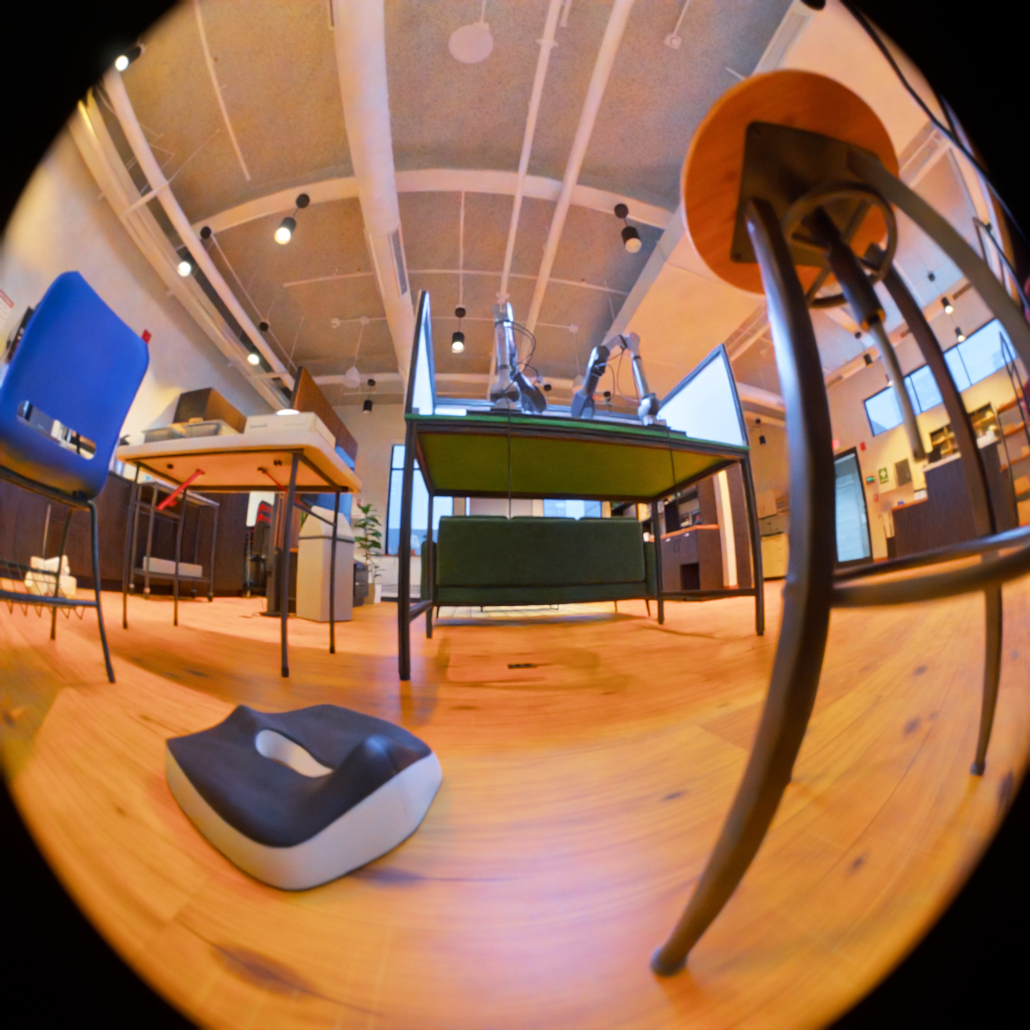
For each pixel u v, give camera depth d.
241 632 1.384
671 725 0.602
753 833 0.115
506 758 0.534
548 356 5.111
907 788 0.122
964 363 1.514
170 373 2.310
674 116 1.520
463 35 0.697
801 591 0.145
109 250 0.907
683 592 1.939
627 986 0.090
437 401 2.251
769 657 0.922
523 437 1.287
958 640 0.309
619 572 2.709
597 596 2.663
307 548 2.378
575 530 2.727
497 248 3.152
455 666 1.265
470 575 2.546
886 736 0.244
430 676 1.099
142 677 0.462
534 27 0.956
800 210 0.163
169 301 2.007
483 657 1.448
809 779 0.269
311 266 3.000
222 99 0.748
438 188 2.117
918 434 0.138
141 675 0.468
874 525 3.838
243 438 0.907
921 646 0.438
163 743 0.284
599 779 0.441
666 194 2.317
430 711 0.764
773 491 6.392
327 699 0.749
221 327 2.719
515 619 3.131
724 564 3.618
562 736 0.622
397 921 0.163
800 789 0.260
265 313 3.497
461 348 3.509
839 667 0.611
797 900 0.102
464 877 0.239
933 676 0.281
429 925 0.166
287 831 0.197
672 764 0.446
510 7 0.791
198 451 0.885
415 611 1.237
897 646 0.536
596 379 1.450
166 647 0.762
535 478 1.931
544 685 1.006
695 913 0.109
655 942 0.129
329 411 3.666
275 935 0.096
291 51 0.719
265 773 0.291
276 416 1.004
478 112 1.680
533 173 2.063
